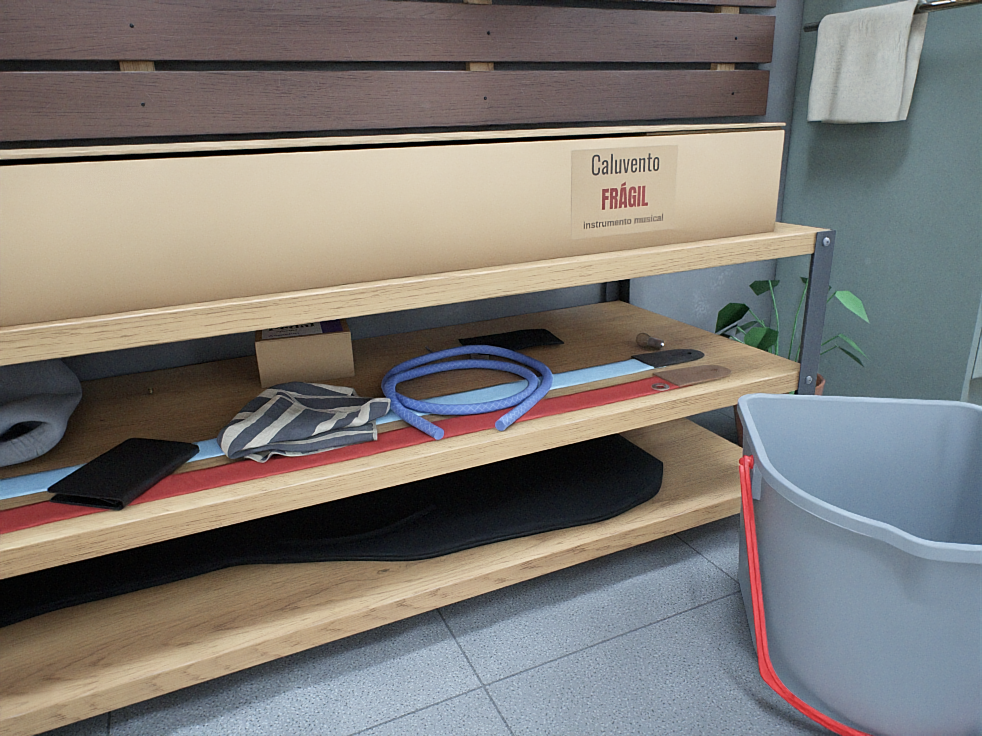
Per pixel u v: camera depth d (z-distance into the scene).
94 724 0.780
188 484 0.735
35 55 0.911
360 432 0.818
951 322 1.266
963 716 0.696
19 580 0.864
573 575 1.008
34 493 0.731
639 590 0.971
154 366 1.118
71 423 0.909
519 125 1.257
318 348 1.017
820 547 0.692
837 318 1.486
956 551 0.597
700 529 1.110
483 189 0.748
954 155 1.213
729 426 1.477
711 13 1.310
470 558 0.903
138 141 1.020
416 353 1.143
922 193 1.275
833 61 1.312
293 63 1.075
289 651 0.787
